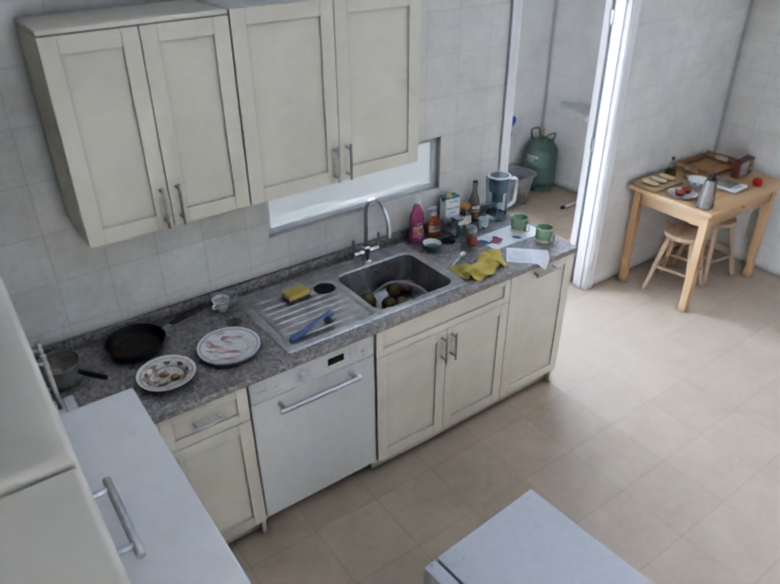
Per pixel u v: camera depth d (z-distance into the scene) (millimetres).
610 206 4518
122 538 858
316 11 2321
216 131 2306
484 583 1797
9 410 473
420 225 3404
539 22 5778
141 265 2705
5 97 2162
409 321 2905
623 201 4586
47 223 2416
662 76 4233
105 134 2093
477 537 1927
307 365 2665
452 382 3288
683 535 2941
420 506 3105
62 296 2566
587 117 5417
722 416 3607
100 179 2144
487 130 3525
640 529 2974
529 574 1819
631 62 3963
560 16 5797
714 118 4829
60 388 2426
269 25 2252
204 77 2200
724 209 4138
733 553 2854
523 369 3637
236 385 2469
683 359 4051
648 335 4273
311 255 3197
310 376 2702
